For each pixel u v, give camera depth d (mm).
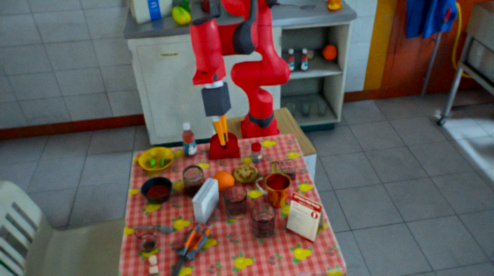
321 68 2751
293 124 1985
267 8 1611
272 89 2663
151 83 2494
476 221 2316
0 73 2721
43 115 2961
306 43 2951
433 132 2992
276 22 2380
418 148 2848
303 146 1846
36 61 2712
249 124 1837
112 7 2582
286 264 1241
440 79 3357
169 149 1642
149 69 2436
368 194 2503
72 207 2471
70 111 2978
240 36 1200
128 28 2316
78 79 2838
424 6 2904
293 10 2489
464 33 3127
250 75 1661
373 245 2199
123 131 3083
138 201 1465
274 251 1280
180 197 1477
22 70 2733
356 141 2926
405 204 2431
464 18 3047
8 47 2626
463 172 2645
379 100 3355
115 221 1785
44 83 2814
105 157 2841
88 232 1754
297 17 2396
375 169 2684
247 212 1412
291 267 1232
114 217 2397
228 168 1597
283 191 1365
